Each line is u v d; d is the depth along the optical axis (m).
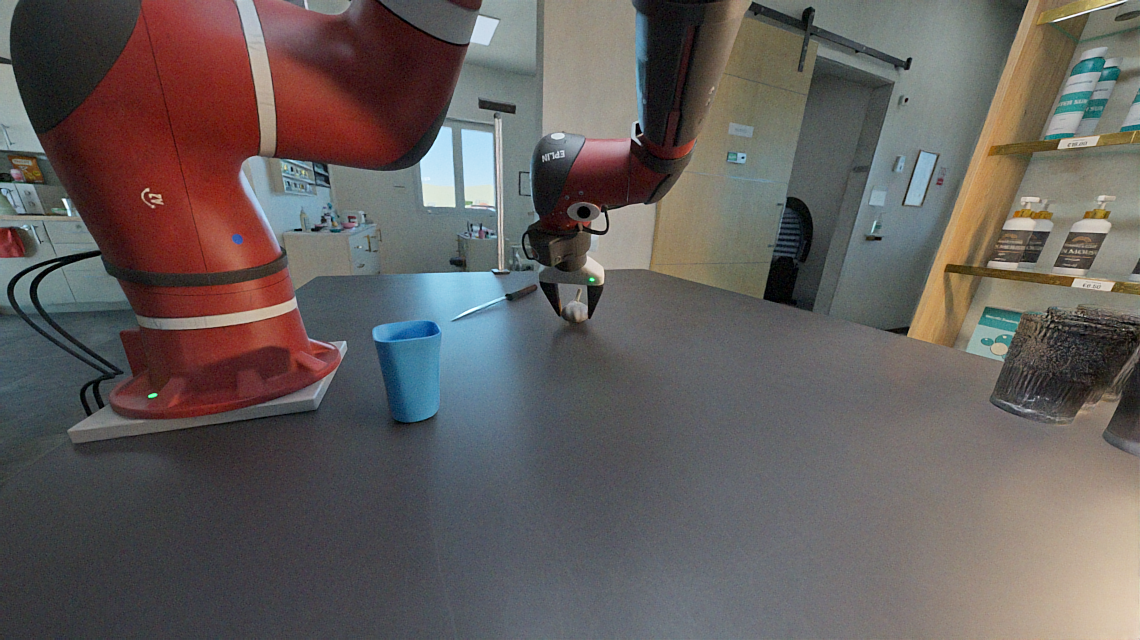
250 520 0.249
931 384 0.517
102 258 0.326
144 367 0.372
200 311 0.346
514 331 0.678
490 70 4.505
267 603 0.198
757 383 0.498
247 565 0.218
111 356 2.418
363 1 0.309
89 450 0.311
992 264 0.897
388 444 0.337
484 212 5.085
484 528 0.251
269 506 0.262
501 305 0.866
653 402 0.435
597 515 0.266
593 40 1.664
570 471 0.311
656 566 0.229
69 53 0.234
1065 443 0.381
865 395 0.475
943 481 0.316
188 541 0.232
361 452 0.324
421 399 0.363
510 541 0.242
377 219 4.526
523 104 4.777
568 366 0.529
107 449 0.314
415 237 4.763
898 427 0.401
